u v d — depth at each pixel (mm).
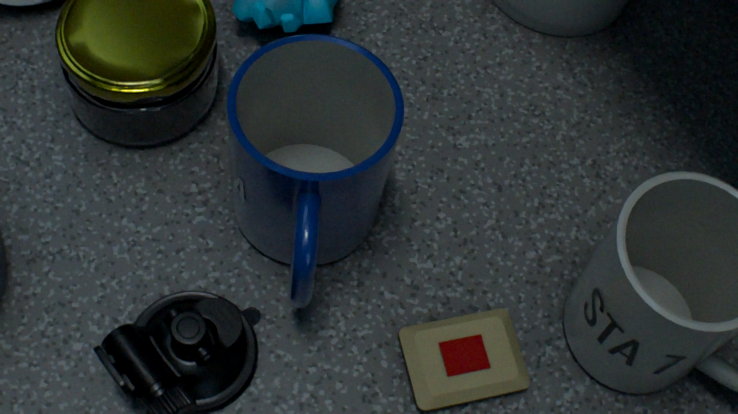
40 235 495
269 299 489
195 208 513
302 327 482
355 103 492
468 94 573
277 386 463
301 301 441
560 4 577
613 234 425
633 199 429
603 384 478
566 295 505
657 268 507
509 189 539
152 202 513
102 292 481
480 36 598
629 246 492
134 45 499
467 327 478
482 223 525
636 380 456
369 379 469
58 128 532
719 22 627
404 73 577
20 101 540
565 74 588
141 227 504
